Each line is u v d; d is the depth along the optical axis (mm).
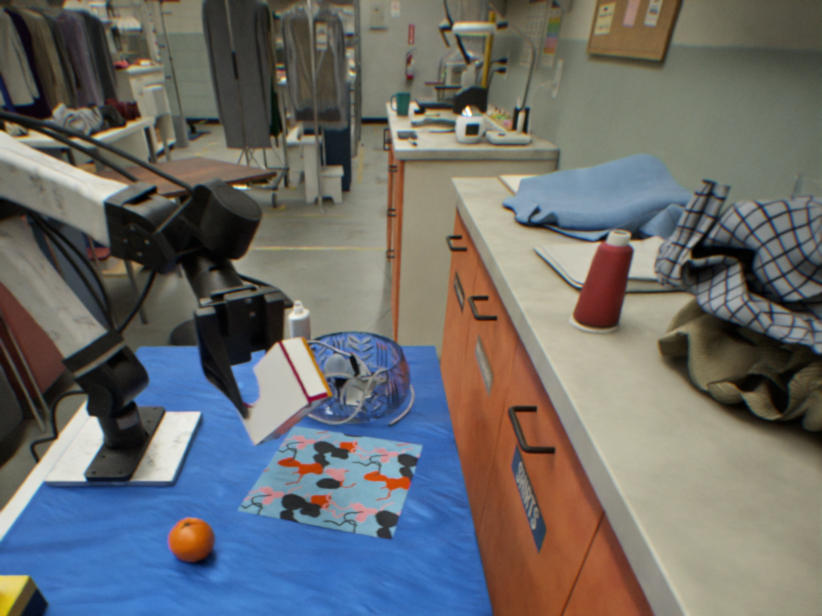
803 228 458
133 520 749
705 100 1169
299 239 4238
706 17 1165
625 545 445
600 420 537
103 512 762
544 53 2247
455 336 1466
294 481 811
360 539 720
